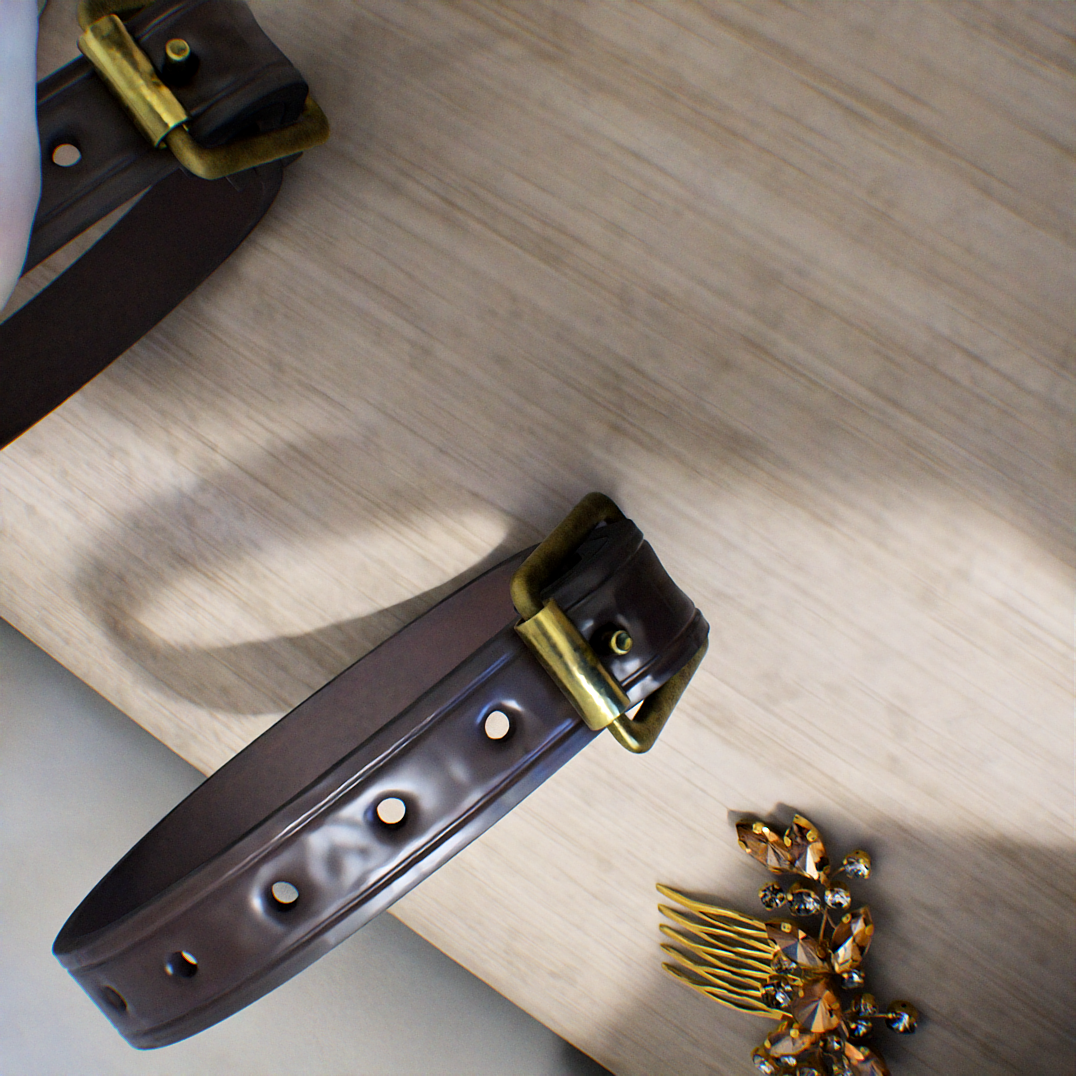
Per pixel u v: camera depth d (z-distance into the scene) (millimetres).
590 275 227
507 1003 343
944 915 253
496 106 220
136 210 261
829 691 242
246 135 192
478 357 245
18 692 361
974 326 199
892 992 269
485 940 323
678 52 201
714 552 240
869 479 219
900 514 219
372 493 273
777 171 203
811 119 196
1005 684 224
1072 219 185
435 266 241
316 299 257
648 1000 305
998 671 224
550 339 236
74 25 254
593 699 186
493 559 266
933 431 210
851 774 248
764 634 243
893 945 263
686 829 275
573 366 236
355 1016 328
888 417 213
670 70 203
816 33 190
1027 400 200
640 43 203
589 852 292
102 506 317
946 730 234
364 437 267
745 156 204
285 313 262
